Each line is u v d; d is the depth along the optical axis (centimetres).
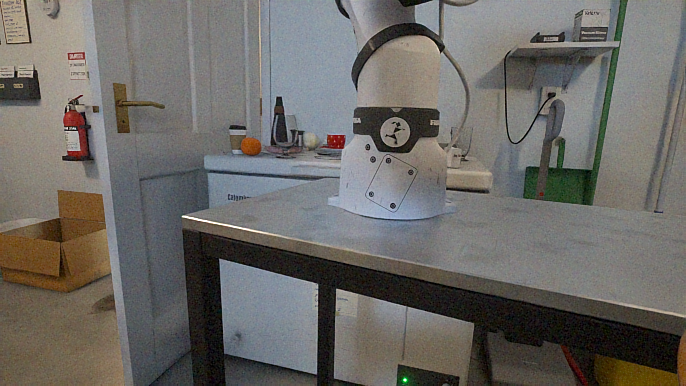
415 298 31.8
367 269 33.6
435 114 45.2
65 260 191.7
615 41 124.5
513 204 55.7
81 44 211.2
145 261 122.1
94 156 225.1
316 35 172.4
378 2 44.9
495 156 161.0
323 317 80.4
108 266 219.0
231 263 134.1
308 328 130.3
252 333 137.8
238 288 135.4
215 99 152.1
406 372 122.6
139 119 115.8
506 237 38.9
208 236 42.3
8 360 139.4
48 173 239.1
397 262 31.8
